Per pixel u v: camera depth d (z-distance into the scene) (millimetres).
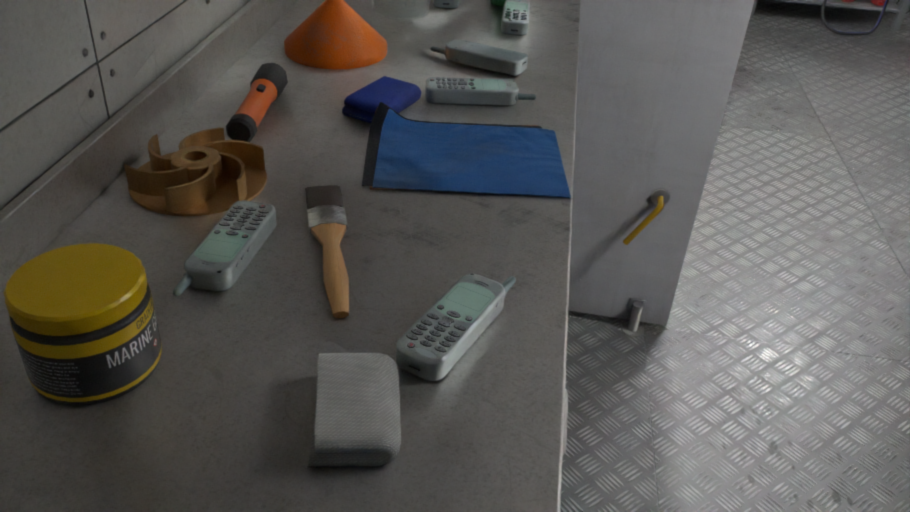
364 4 1488
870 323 2296
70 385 611
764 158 3131
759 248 2591
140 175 871
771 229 2693
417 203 909
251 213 827
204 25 1135
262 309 737
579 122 1926
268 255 809
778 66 3989
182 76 1046
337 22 1226
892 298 2404
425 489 580
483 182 951
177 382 654
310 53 1219
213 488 570
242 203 844
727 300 2347
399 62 1260
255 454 597
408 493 576
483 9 1505
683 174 1953
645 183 1985
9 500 551
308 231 849
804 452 1871
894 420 1976
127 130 924
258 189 908
